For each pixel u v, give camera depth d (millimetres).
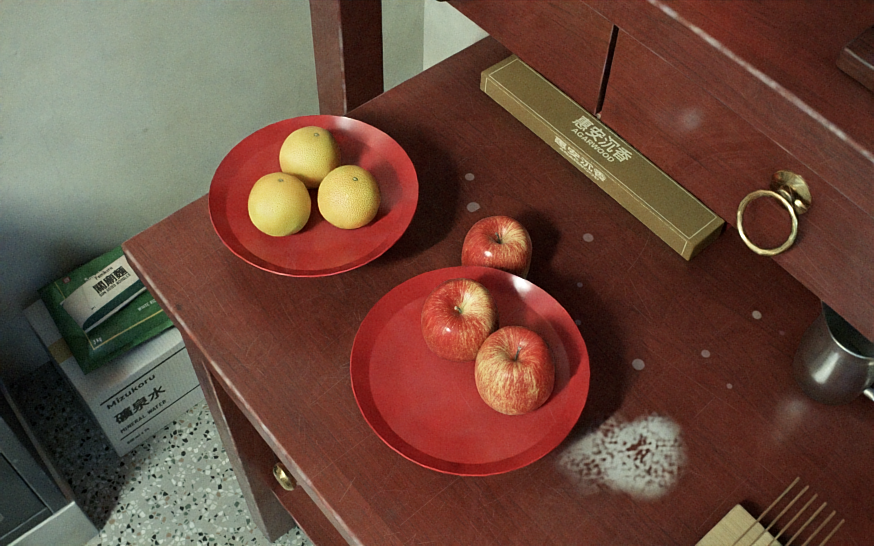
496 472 827
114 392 1687
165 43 1629
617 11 764
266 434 930
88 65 1544
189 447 1862
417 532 869
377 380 898
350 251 990
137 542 1741
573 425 855
